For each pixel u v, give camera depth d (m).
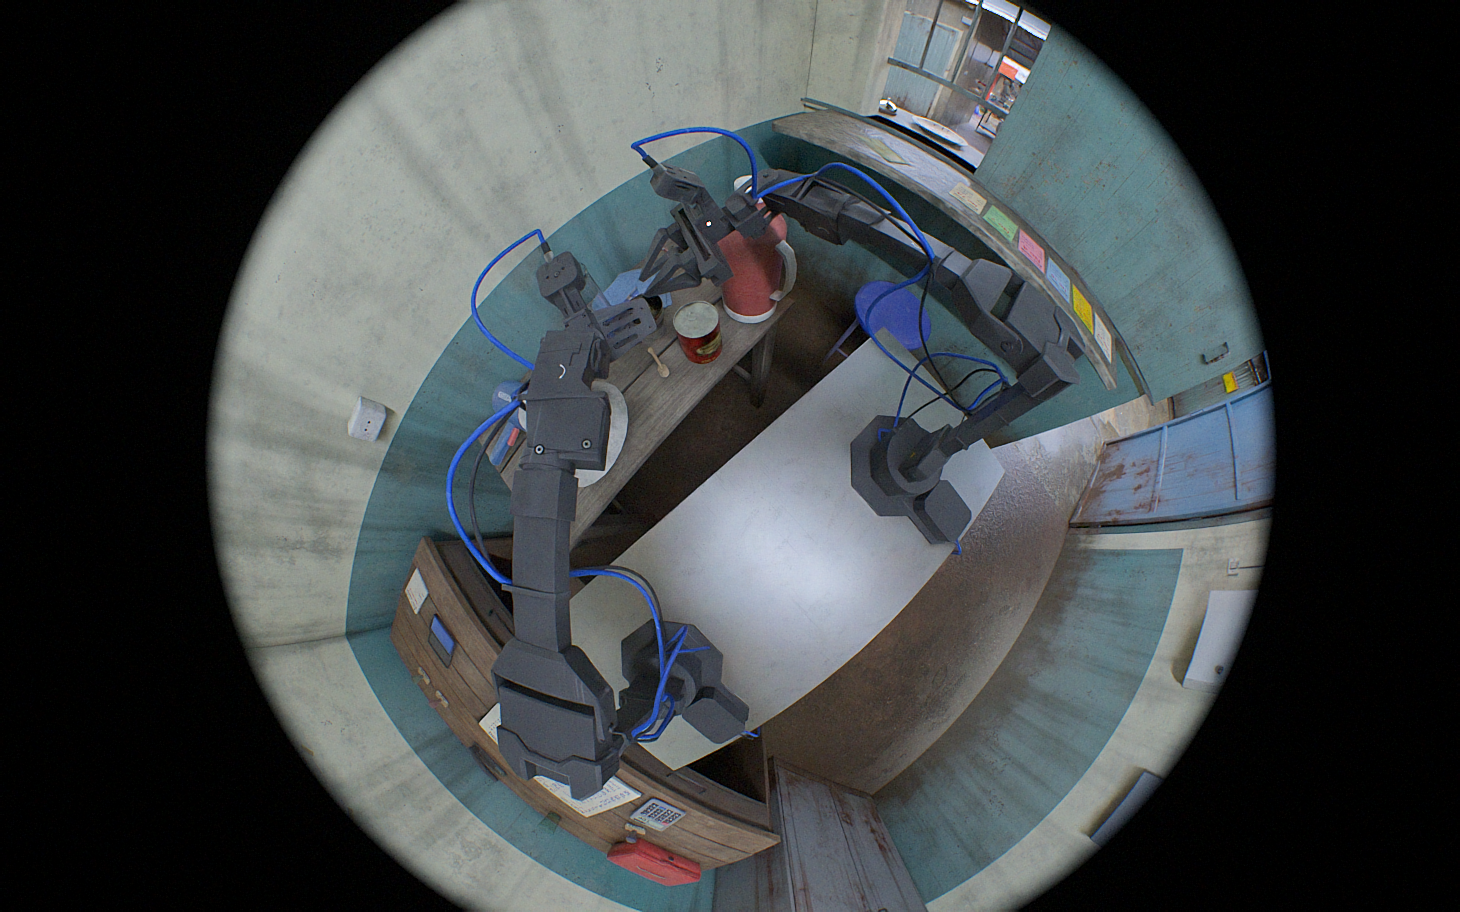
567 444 0.196
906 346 0.915
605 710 0.151
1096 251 0.290
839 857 0.408
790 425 0.591
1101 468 1.205
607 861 0.293
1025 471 1.300
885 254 0.951
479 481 0.735
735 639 0.518
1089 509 1.115
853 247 1.031
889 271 1.009
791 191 0.246
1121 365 0.422
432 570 0.517
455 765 0.301
